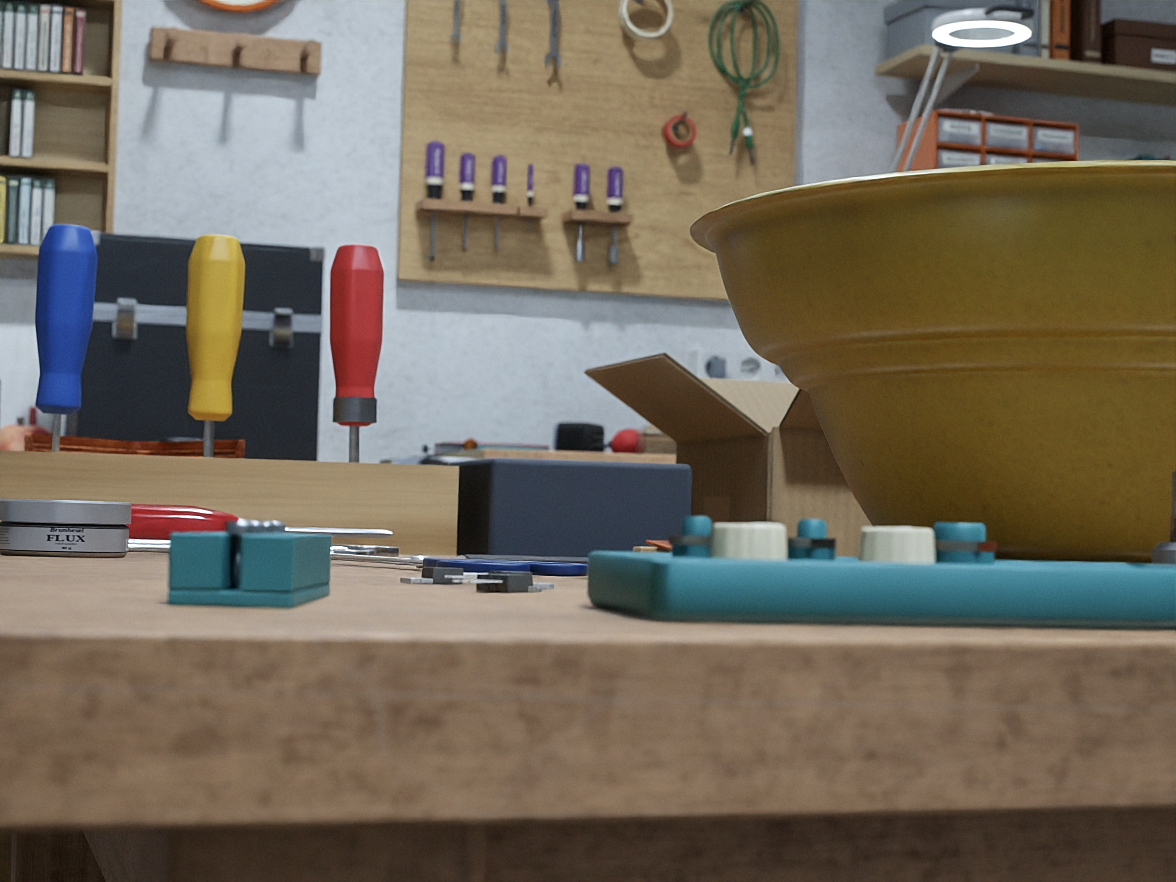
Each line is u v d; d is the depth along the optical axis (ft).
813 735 1.111
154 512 3.242
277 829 1.158
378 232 11.291
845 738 1.117
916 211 2.153
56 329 3.668
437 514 3.808
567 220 11.399
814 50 12.124
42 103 10.748
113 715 1.000
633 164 11.651
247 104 11.096
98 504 2.666
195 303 3.766
